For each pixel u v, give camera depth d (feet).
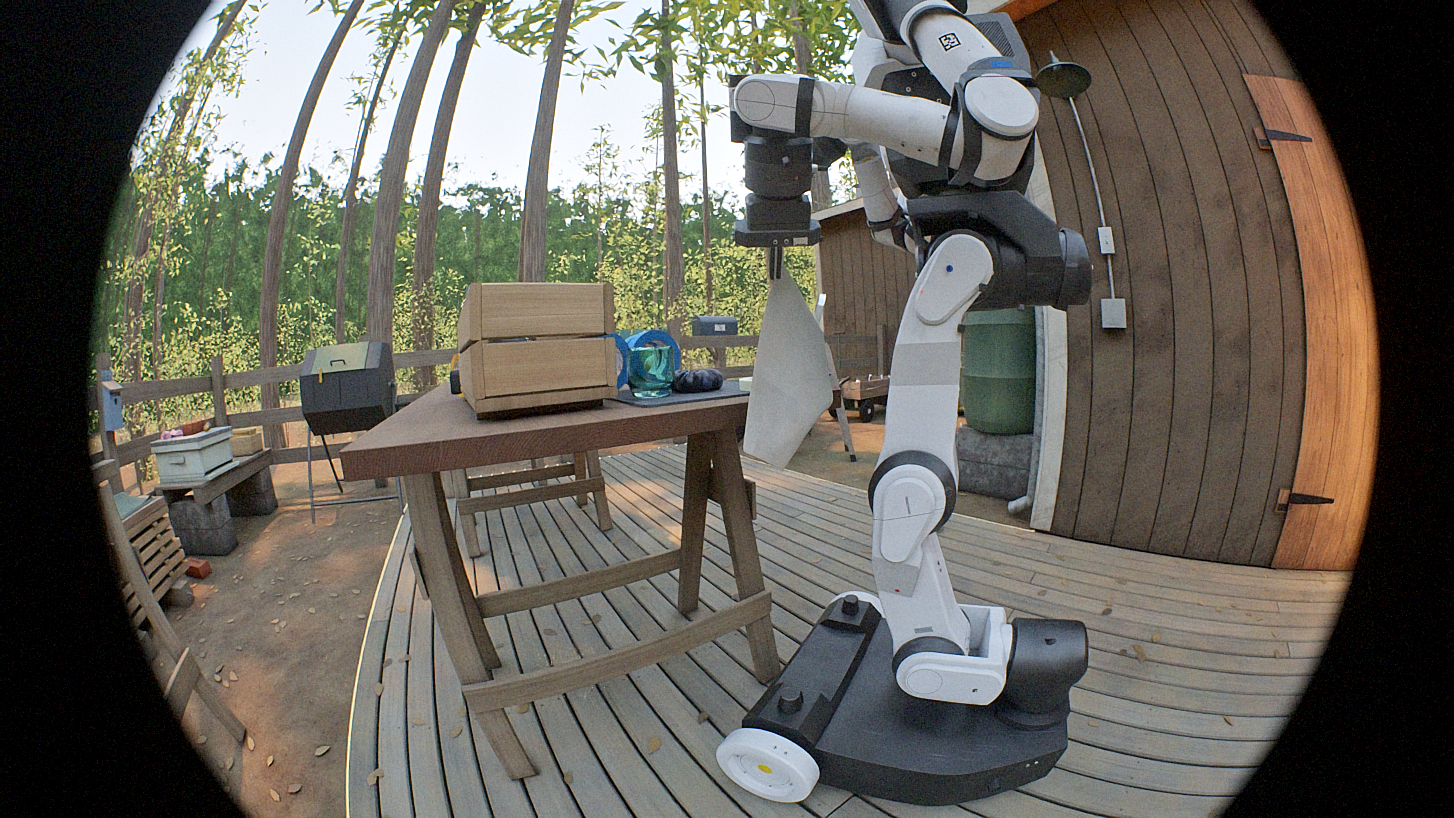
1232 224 1.873
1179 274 2.793
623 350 2.610
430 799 1.148
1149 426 3.382
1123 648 2.013
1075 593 3.147
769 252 1.861
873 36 1.352
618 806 1.591
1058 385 4.508
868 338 18.590
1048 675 1.424
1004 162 1.047
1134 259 3.343
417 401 2.673
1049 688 1.404
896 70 1.471
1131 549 3.529
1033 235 1.448
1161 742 0.821
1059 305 1.520
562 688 2.027
